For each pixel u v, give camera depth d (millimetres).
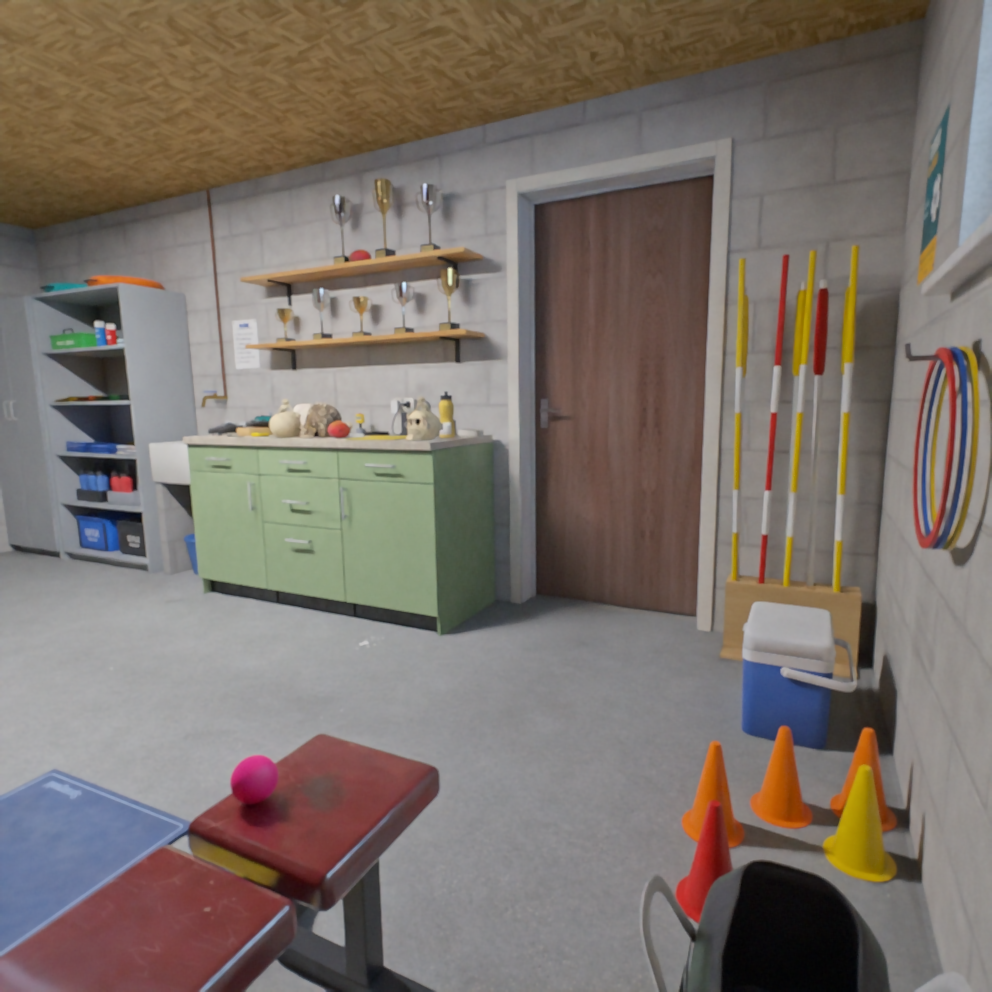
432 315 3298
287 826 916
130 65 2470
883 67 2305
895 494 2148
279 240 3684
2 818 1623
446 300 3248
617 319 3024
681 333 2902
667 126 2657
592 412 3148
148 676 2478
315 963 1157
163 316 3970
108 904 779
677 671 2457
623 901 1335
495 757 1879
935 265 1687
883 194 2358
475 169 3071
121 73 2528
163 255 4138
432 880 1400
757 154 2523
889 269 2383
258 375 3917
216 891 796
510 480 3220
